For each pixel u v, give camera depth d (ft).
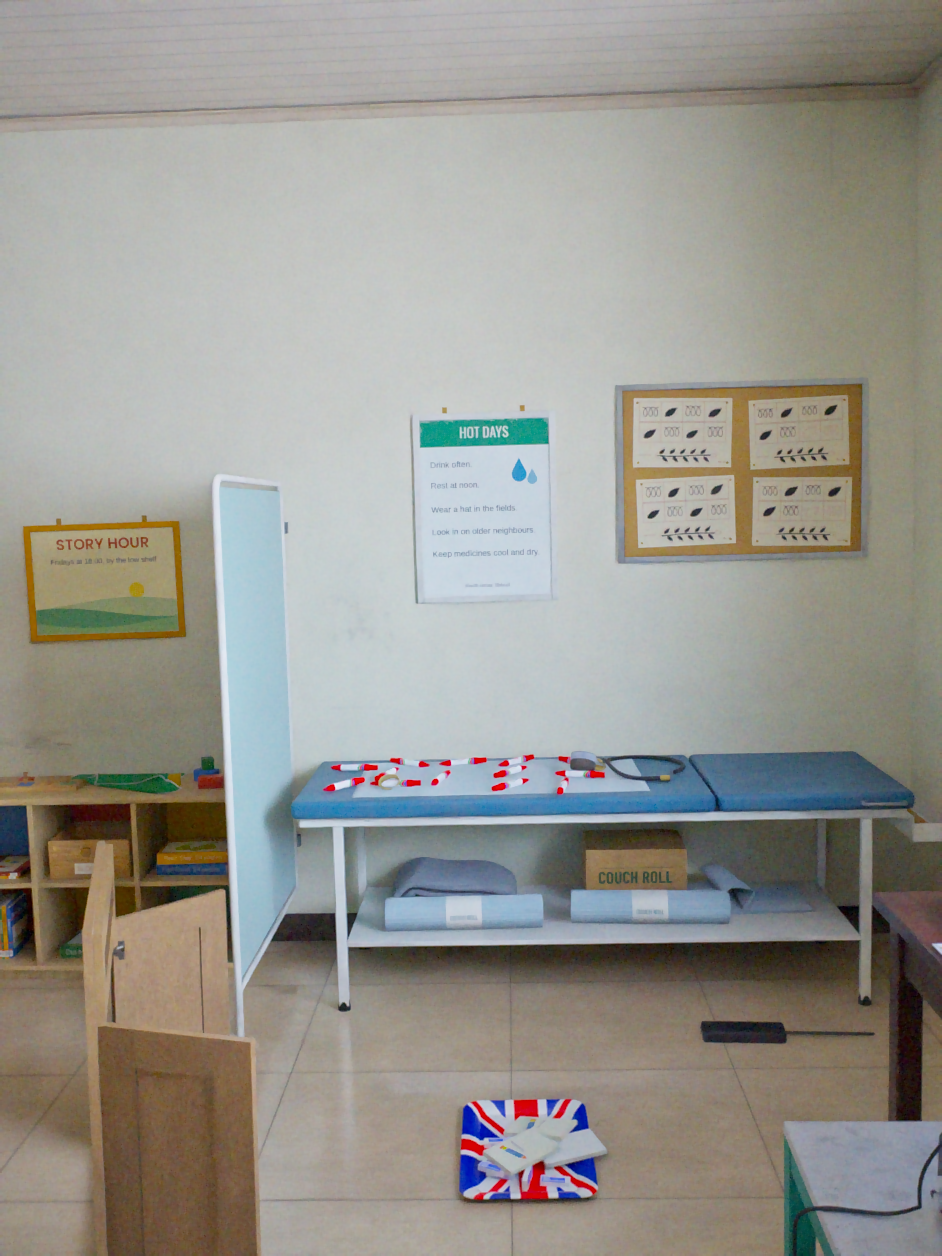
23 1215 8.538
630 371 13.113
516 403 13.189
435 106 12.880
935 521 12.514
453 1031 11.362
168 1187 7.266
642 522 13.233
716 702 13.450
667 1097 9.992
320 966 13.077
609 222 12.961
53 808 13.217
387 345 13.171
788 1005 11.749
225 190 13.061
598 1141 9.133
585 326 13.081
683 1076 10.351
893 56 11.884
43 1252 8.100
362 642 13.513
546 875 13.715
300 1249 8.059
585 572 13.351
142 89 12.254
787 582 13.289
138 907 12.702
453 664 13.504
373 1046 11.088
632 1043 11.010
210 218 13.096
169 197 13.088
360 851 13.438
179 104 12.729
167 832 13.725
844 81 12.559
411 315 13.130
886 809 11.506
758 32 11.186
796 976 12.460
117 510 13.453
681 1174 8.840
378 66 11.790
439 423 13.212
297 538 13.418
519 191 12.960
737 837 13.597
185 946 9.624
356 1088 10.289
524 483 13.248
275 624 12.809
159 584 13.496
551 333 13.100
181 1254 7.287
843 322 12.987
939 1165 4.153
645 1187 8.684
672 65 11.971
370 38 11.087
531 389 13.168
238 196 13.062
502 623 13.439
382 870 13.772
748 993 12.061
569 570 13.355
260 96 12.550
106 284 13.205
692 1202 8.482
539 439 13.194
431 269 13.073
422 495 13.298
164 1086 7.204
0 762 13.792
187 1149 7.204
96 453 13.396
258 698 11.866
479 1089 10.214
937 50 11.755
